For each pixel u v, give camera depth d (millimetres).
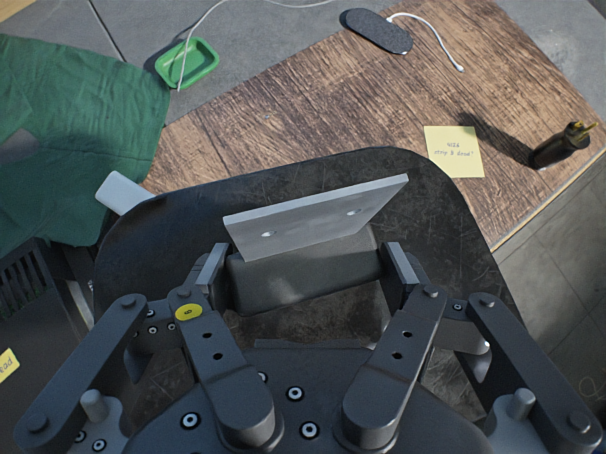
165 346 113
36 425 63
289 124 438
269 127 436
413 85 458
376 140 436
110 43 465
